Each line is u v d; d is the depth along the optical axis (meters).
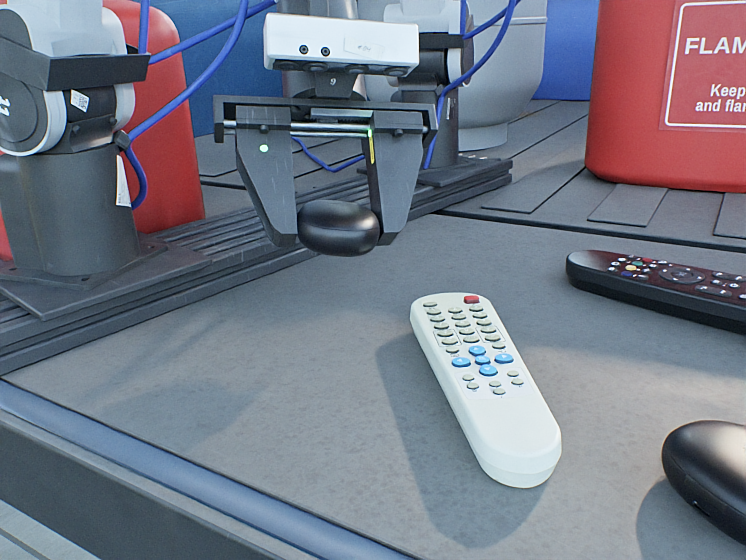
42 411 0.363
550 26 1.553
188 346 0.424
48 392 0.376
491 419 0.296
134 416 0.349
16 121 0.392
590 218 0.659
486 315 0.398
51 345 0.414
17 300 0.420
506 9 0.583
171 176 0.591
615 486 0.283
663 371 0.372
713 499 0.247
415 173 0.413
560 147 1.039
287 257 0.552
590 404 0.343
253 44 1.382
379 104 0.421
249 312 0.471
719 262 0.530
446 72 0.697
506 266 0.539
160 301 0.468
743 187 0.719
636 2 0.704
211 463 0.308
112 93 0.444
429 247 0.592
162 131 0.573
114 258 0.453
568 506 0.272
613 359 0.387
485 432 0.287
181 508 0.278
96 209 0.436
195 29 1.236
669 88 0.713
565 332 0.423
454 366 0.343
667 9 0.689
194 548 0.280
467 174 0.714
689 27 0.683
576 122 1.278
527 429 0.288
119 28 0.445
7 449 0.352
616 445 0.310
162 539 0.293
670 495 0.276
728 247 0.581
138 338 0.438
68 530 0.347
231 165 0.985
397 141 0.417
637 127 0.746
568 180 0.816
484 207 0.716
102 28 0.427
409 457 0.307
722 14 0.666
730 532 0.244
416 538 0.259
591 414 0.335
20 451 0.343
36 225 0.439
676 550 0.248
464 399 0.313
